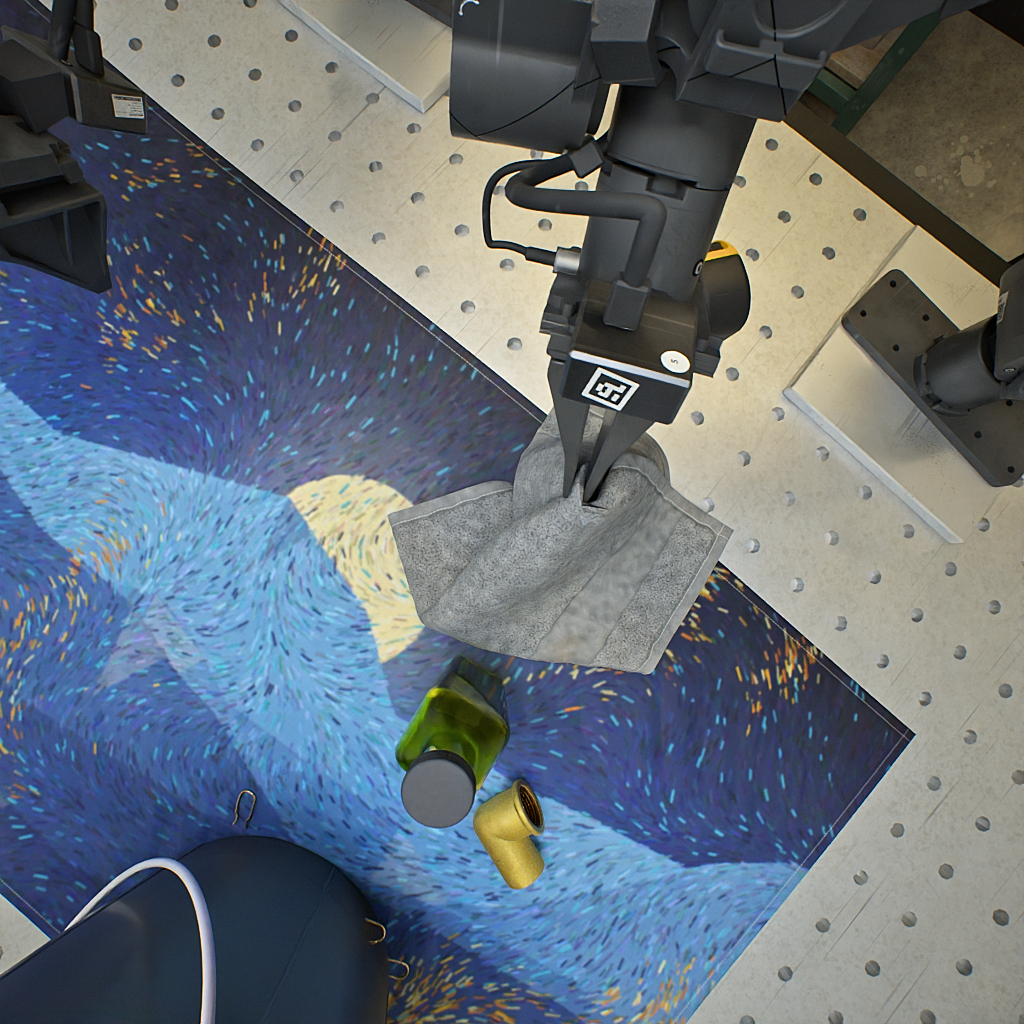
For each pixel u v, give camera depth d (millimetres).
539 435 428
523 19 159
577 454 269
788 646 425
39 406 440
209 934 241
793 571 429
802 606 428
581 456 309
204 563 431
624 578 422
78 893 415
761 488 434
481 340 442
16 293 446
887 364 416
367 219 449
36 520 434
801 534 431
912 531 433
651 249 149
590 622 418
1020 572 428
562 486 308
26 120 272
